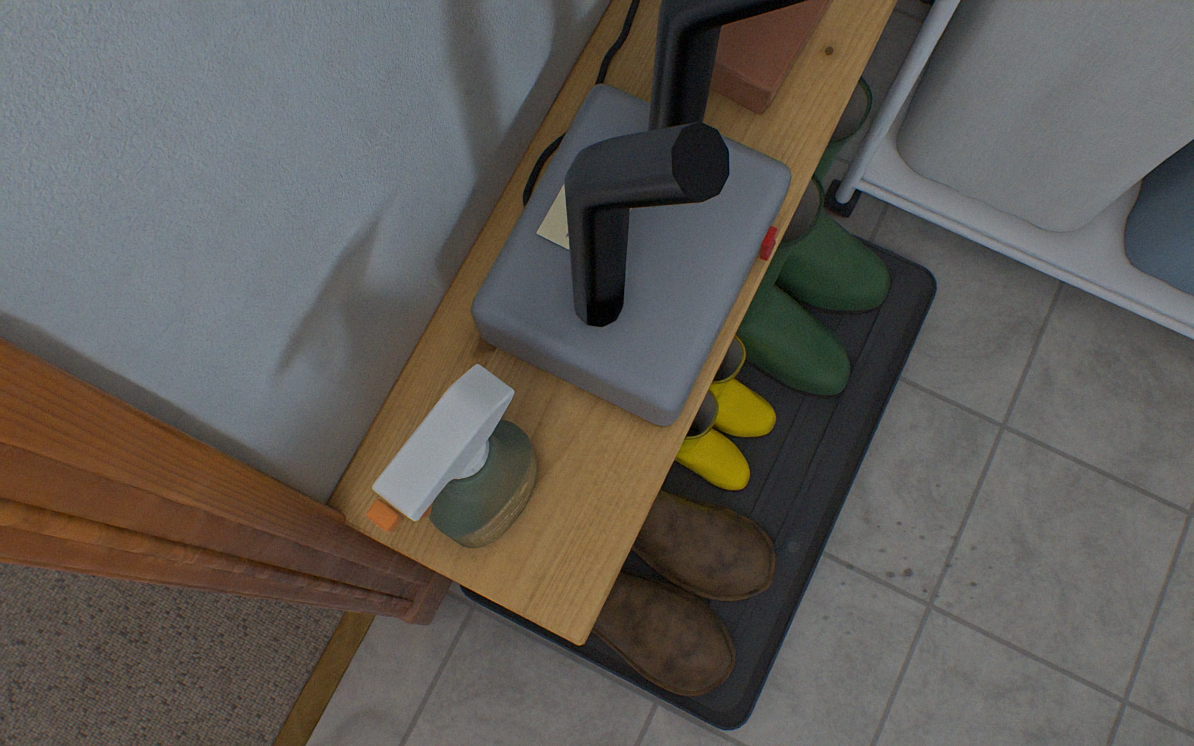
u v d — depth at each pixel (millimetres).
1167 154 1046
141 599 1268
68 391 354
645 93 819
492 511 642
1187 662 1246
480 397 523
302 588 735
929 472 1306
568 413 753
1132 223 1239
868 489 1301
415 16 522
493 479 592
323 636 1256
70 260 356
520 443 646
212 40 375
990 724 1229
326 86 469
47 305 355
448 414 519
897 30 1466
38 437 350
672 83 582
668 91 592
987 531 1287
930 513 1293
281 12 408
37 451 355
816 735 1226
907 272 1336
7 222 320
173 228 406
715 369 763
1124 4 886
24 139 311
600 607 720
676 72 570
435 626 1259
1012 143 1134
